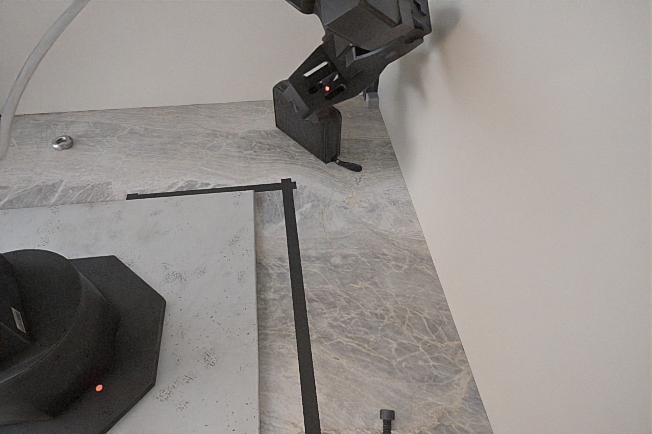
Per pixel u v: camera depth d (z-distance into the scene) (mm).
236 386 370
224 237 476
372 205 525
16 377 294
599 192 212
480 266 353
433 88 424
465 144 361
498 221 317
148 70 602
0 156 234
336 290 445
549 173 251
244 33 578
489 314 345
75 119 624
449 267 423
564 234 242
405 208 522
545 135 251
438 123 418
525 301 289
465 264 383
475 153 344
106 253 459
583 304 231
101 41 561
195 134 608
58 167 557
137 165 563
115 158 571
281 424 358
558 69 235
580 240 229
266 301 434
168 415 353
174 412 355
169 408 357
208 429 347
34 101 615
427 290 447
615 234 204
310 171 562
